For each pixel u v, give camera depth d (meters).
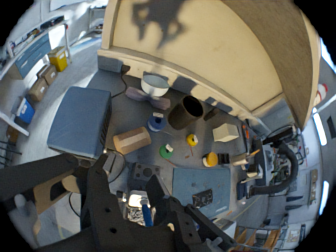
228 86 0.423
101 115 0.172
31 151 0.445
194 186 0.285
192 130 0.372
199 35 0.236
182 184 0.274
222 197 0.306
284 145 0.275
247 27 0.150
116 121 0.274
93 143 0.148
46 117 0.665
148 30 0.233
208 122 0.429
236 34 0.192
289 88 0.178
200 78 0.384
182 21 0.199
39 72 0.544
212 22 0.182
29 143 0.450
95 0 0.708
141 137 0.276
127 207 0.176
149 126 0.297
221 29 0.196
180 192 0.261
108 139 0.246
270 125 0.723
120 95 0.310
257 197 1.570
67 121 0.137
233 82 0.393
